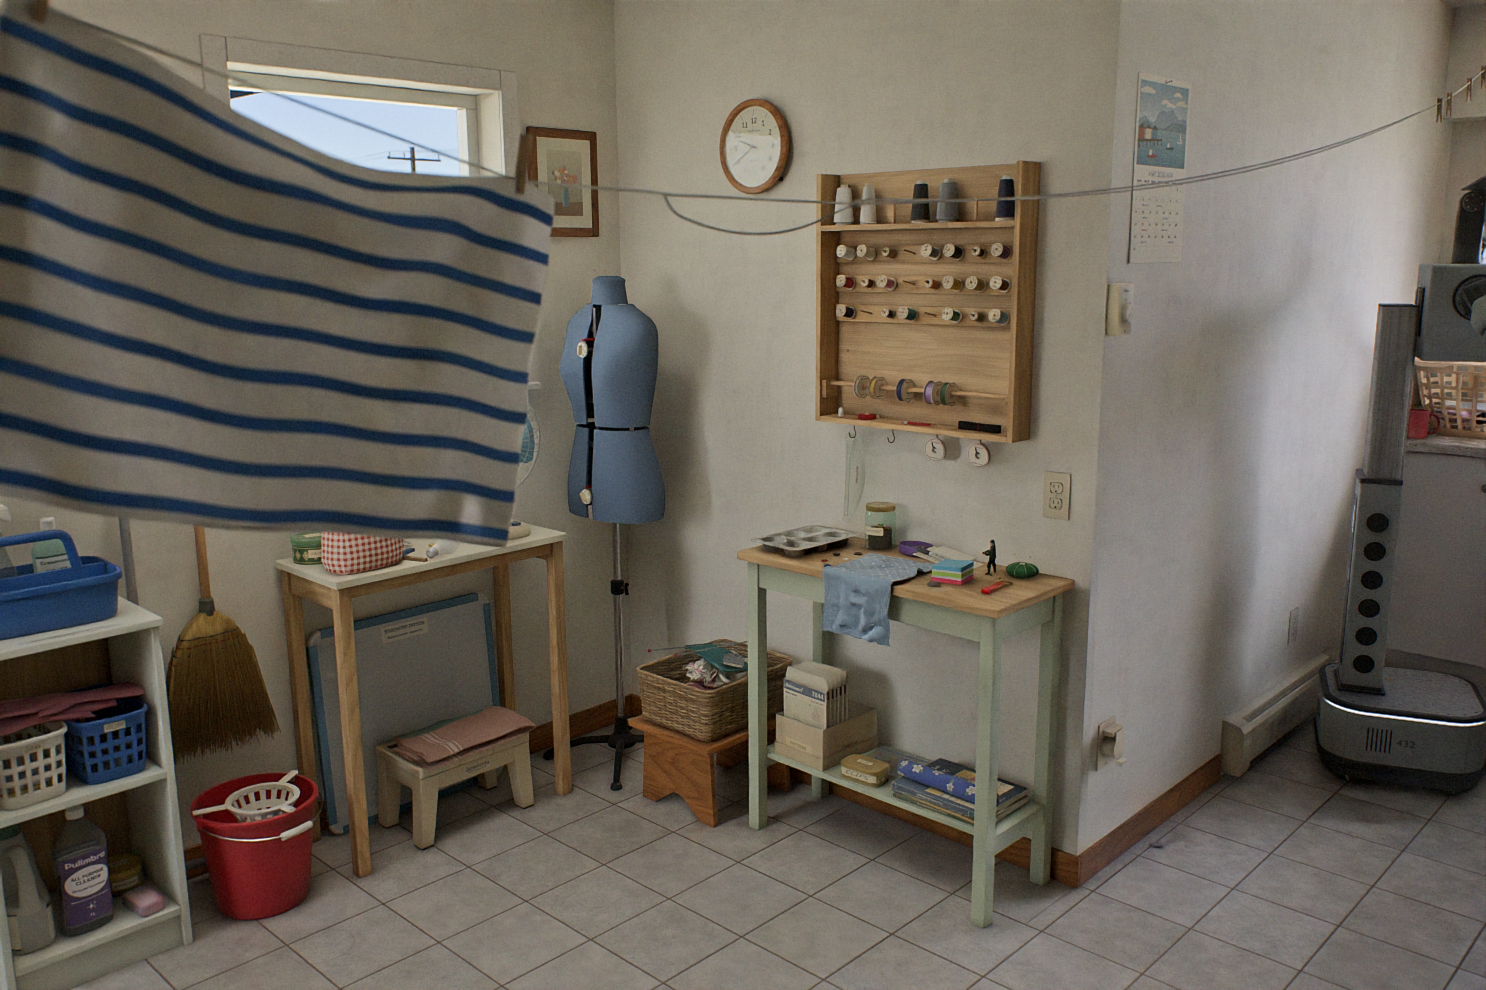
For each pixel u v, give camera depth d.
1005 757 3.161
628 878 3.126
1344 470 4.182
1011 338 2.870
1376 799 3.540
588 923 2.917
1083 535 2.909
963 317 3.030
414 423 1.413
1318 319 3.804
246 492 1.288
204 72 2.898
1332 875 3.112
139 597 2.962
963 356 3.061
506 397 1.491
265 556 3.181
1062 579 2.938
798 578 3.137
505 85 3.505
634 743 3.860
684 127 3.633
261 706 3.143
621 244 3.906
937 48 2.990
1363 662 3.660
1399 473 3.542
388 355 1.385
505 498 1.510
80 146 1.135
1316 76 3.528
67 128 1.123
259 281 1.269
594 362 3.541
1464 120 4.512
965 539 3.147
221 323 1.250
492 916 2.953
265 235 1.263
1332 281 3.850
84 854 2.678
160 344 1.212
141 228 1.186
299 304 1.301
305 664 3.240
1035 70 2.818
